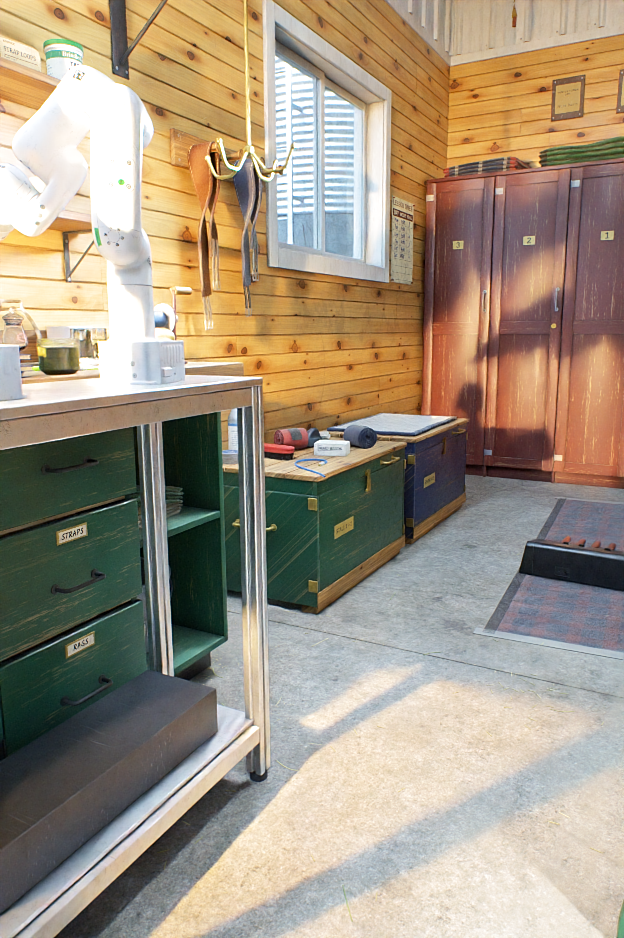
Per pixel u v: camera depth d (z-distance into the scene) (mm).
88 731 1329
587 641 2269
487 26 4753
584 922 1199
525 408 4583
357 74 3670
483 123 4873
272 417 3264
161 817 1261
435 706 1889
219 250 2803
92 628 1570
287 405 3374
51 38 2027
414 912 1222
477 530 3535
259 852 1365
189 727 1412
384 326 4311
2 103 1908
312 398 3586
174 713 1389
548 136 4693
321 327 3605
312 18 3266
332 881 1292
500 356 4602
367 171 4131
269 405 3232
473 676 2050
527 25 4620
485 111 4854
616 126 4496
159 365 1250
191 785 1347
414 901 1245
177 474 2048
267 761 1584
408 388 4758
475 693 1954
